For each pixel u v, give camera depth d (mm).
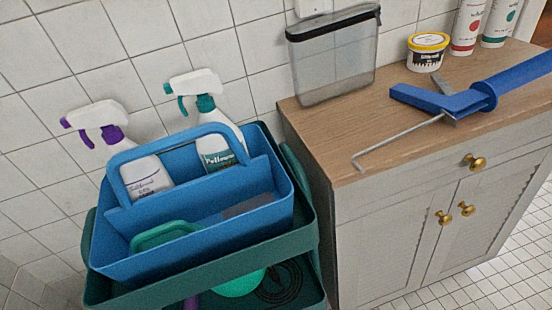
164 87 503
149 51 589
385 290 946
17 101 576
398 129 577
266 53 661
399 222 702
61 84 580
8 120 592
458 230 826
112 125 516
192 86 510
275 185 654
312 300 778
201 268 478
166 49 596
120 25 548
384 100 655
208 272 490
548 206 1254
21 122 601
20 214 731
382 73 740
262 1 593
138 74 611
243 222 505
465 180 662
